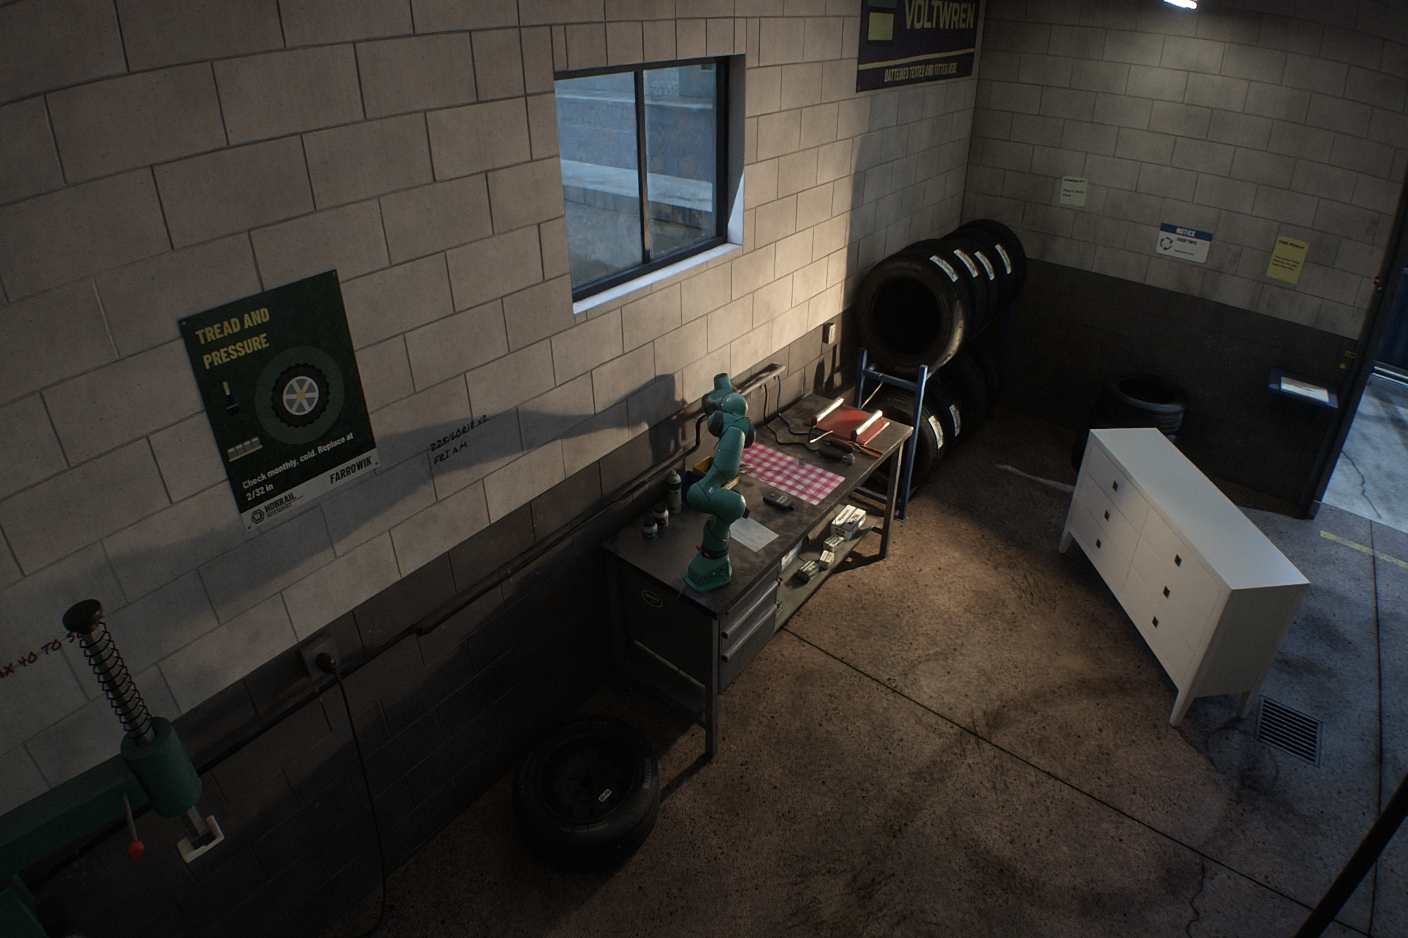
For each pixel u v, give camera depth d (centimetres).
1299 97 416.3
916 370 464.7
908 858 300.5
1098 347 563.7
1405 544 460.5
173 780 154.3
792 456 398.1
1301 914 263.0
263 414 203.2
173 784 154.5
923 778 332.7
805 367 456.6
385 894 272.2
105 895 197.0
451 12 211.7
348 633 247.4
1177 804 313.1
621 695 375.7
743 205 357.1
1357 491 517.5
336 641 244.3
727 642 320.3
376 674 261.8
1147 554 372.2
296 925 261.2
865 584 445.3
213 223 177.8
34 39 133.1
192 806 159.8
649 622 344.3
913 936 273.1
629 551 331.1
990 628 412.2
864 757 343.3
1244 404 506.5
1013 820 312.7
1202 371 518.6
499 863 300.9
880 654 397.6
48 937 140.3
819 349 464.6
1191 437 540.2
